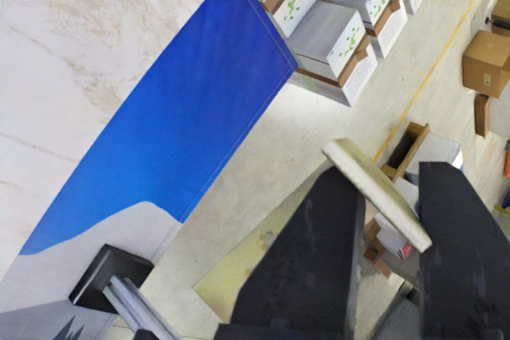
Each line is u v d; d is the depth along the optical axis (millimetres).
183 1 288
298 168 1858
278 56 385
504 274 106
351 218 135
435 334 99
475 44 2763
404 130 2548
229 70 350
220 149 386
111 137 297
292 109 1639
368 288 3522
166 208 369
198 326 1853
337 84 1002
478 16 2704
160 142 332
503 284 104
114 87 280
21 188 261
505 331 94
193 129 351
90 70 262
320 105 1765
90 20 246
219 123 370
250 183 1657
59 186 282
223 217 1630
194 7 296
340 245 129
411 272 2808
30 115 245
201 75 332
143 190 341
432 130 2938
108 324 379
